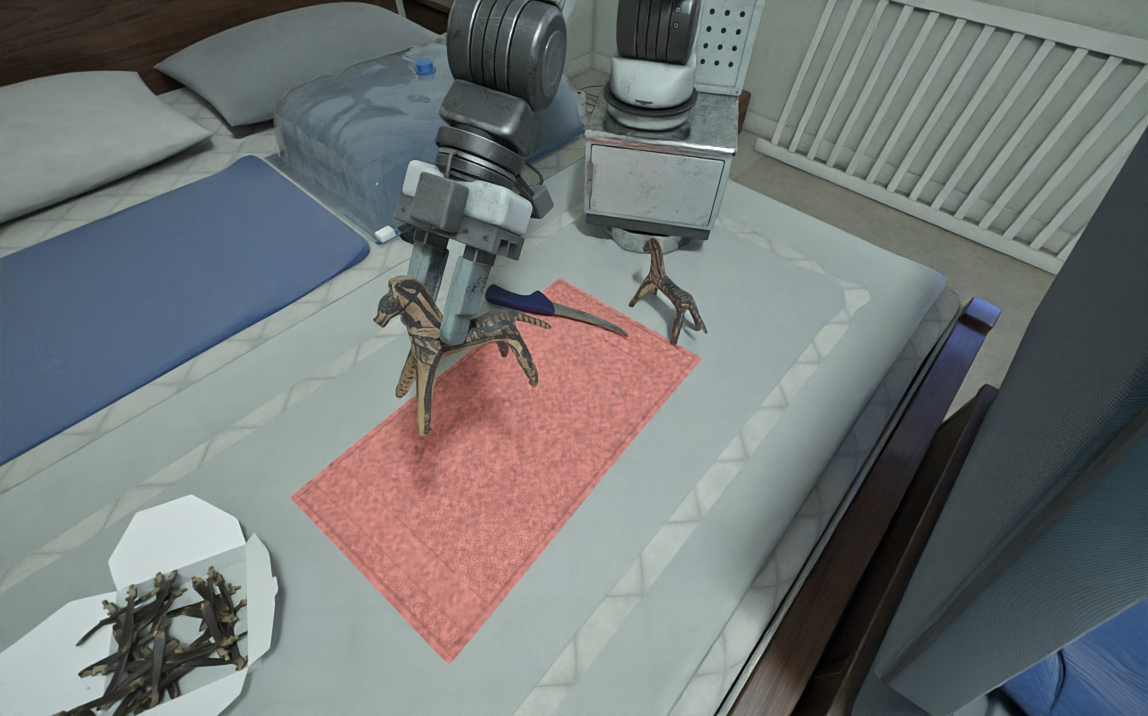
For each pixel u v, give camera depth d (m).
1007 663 0.304
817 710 0.616
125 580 0.563
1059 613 0.254
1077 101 1.544
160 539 0.576
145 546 0.572
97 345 0.815
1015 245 1.799
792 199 2.028
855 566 0.706
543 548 0.626
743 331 0.868
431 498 0.664
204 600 0.585
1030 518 0.232
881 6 1.743
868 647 0.622
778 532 0.651
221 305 0.875
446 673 0.547
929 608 0.331
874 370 0.820
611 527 0.651
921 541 0.705
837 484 0.701
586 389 0.778
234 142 1.220
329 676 0.544
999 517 0.265
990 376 1.484
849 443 0.736
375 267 0.951
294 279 0.920
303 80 1.234
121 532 0.635
